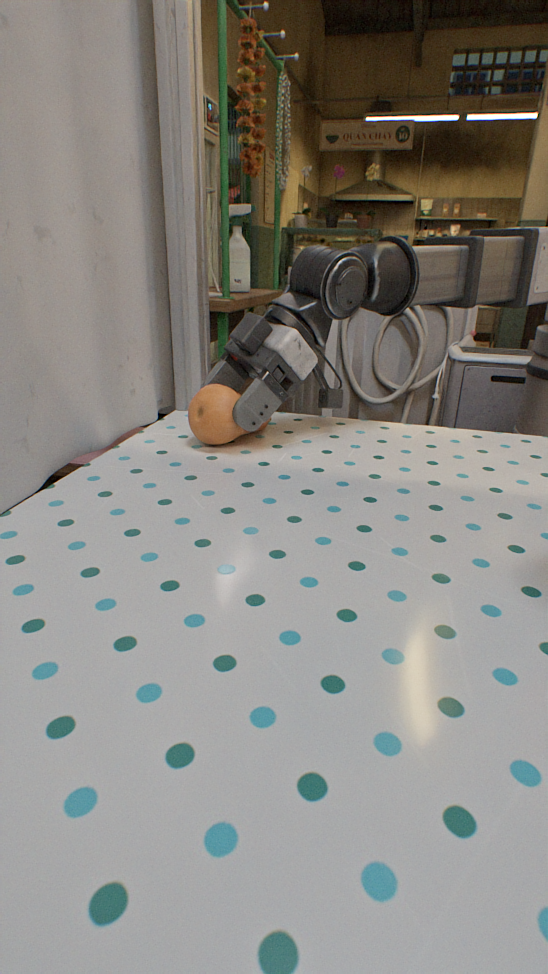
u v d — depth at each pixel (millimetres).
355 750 229
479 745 233
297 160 7249
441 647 292
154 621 306
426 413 2130
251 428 565
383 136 6611
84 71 477
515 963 160
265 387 551
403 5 7373
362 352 1965
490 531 422
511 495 491
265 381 546
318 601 328
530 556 388
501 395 1297
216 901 173
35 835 191
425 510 455
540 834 197
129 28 524
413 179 8450
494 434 668
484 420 1329
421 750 230
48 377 484
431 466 555
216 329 1735
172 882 178
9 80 399
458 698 258
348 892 177
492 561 379
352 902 174
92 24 482
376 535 410
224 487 488
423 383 2012
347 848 190
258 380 548
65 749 225
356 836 195
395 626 308
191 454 567
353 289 571
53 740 229
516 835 197
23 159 423
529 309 4525
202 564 364
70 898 173
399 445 616
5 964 156
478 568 370
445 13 7414
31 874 179
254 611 317
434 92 7951
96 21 486
